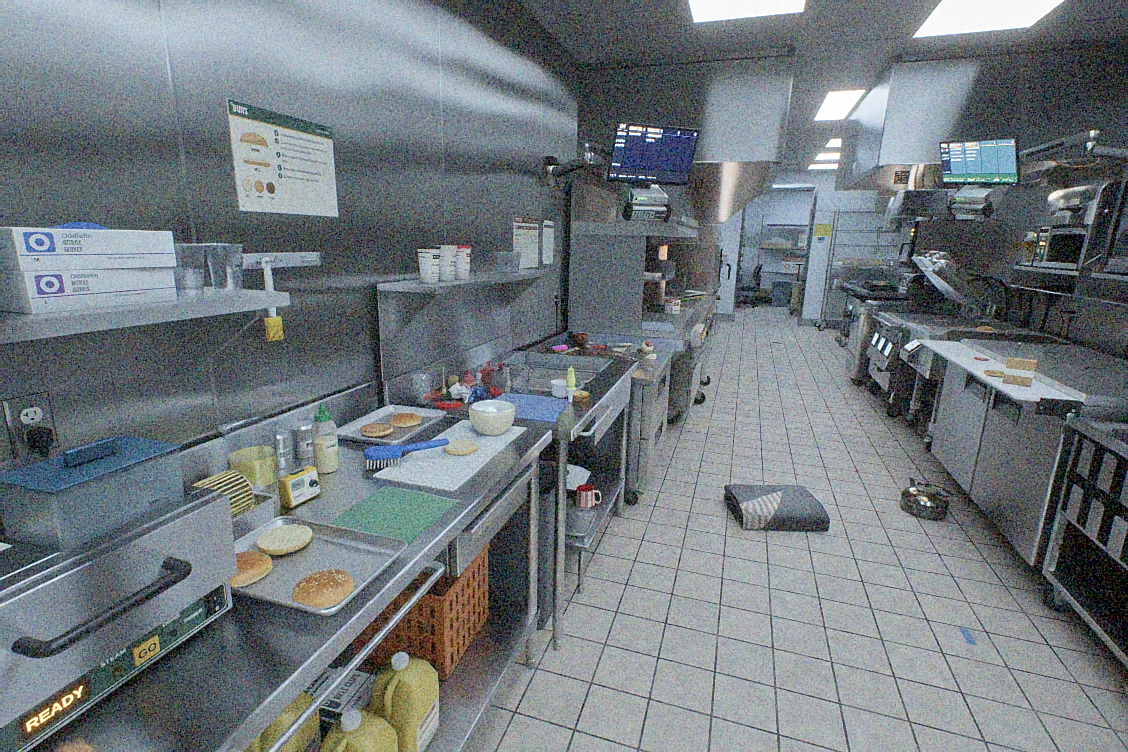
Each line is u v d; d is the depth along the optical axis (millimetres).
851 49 3695
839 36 3466
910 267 5982
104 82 1181
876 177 5797
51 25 1090
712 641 2247
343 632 930
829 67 4076
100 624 688
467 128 2620
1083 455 2312
